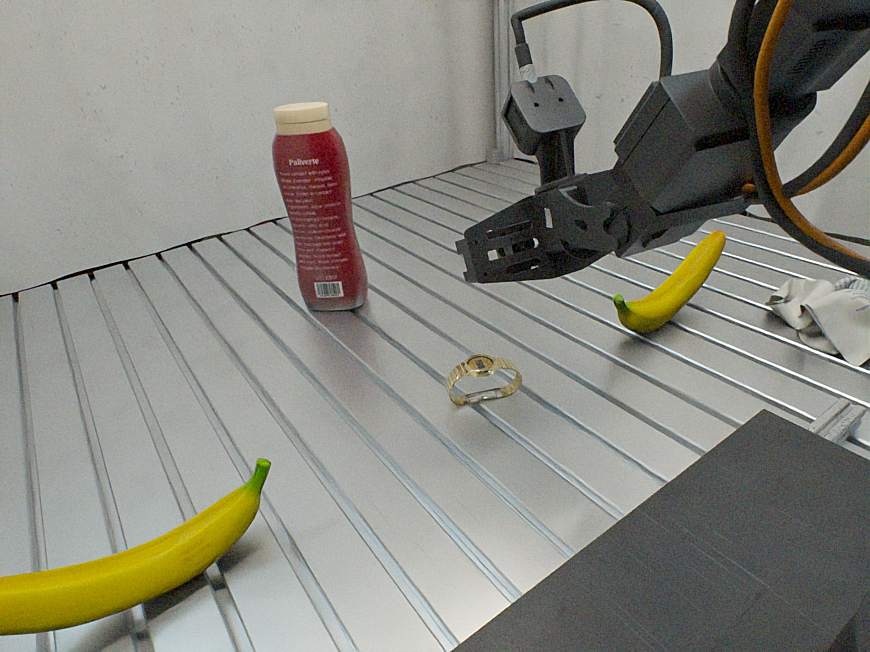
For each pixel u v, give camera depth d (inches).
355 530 16.47
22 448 20.88
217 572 16.15
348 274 27.07
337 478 18.32
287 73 37.76
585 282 28.75
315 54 38.34
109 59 31.77
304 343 25.74
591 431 19.39
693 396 20.45
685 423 19.27
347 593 14.74
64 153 32.41
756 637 11.64
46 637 14.84
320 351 25.04
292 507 17.41
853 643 8.85
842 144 7.78
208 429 20.97
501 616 12.81
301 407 21.68
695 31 33.73
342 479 18.26
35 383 24.59
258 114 37.58
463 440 19.40
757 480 15.61
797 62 8.32
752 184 11.43
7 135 30.68
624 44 37.95
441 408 20.97
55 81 30.82
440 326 26.10
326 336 27.04
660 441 18.63
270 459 19.33
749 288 26.92
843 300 21.73
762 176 9.70
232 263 34.50
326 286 27.28
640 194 10.57
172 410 22.15
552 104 15.39
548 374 22.27
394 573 15.68
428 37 42.48
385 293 29.52
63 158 32.49
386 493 17.60
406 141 45.13
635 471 17.59
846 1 7.58
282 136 23.90
